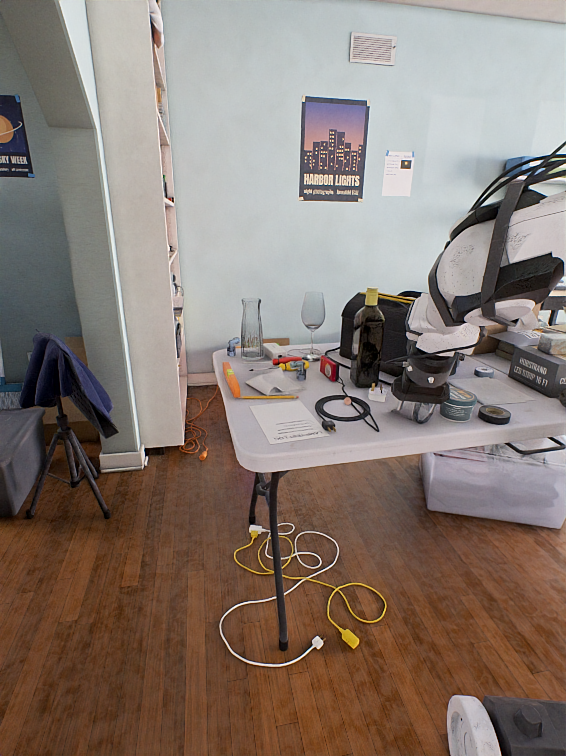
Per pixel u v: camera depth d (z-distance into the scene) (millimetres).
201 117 2504
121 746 981
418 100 2698
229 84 2469
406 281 3144
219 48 2396
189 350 3019
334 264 2990
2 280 2621
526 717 831
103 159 1620
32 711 1048
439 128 2786
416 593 1399
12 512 1721
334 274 3017
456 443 951
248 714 1049
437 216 3005
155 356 1968
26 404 1585
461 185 2956
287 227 2834
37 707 1057
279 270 2931
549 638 1253
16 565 1486
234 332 3034
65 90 1389
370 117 2681
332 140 2688
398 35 2542
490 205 464
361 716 1049
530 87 2800
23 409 2036
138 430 2084
